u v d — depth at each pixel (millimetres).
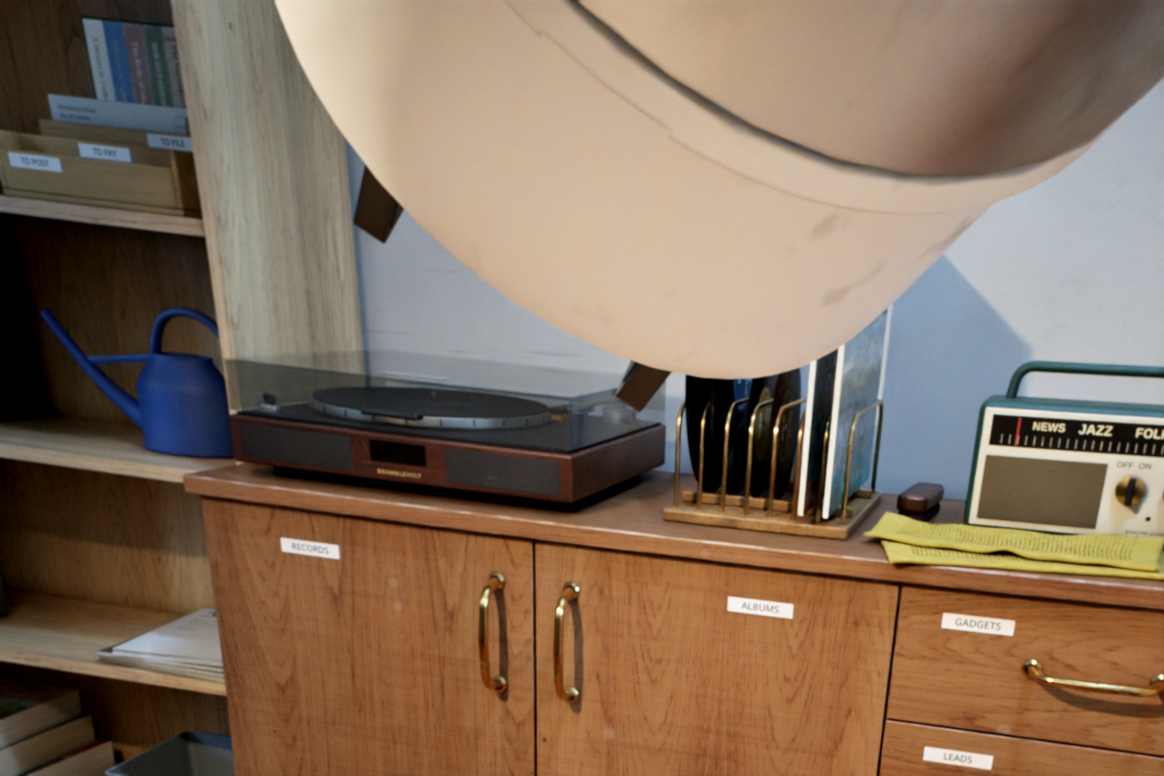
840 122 83
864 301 128
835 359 1382
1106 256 1524
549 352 1744
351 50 114
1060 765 1310
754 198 107
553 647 1367
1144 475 1346
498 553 1390
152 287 1826
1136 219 1503
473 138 112
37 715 1979
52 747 2008
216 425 1691
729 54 79
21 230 1848
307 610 1484
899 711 1335
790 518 1381
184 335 1841
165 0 1675
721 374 139
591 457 1408
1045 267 1545
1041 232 1533
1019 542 1342
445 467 1393
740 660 1361
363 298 1788
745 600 1333
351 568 1447
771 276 118
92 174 1536
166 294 1825
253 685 1545
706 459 1450
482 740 1488
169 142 1566
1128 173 1489
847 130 84
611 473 1482
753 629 1343
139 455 1676
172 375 1665
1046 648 1268
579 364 1739
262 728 1566
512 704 1458
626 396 166
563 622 1360
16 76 1766
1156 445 1331
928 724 1338
